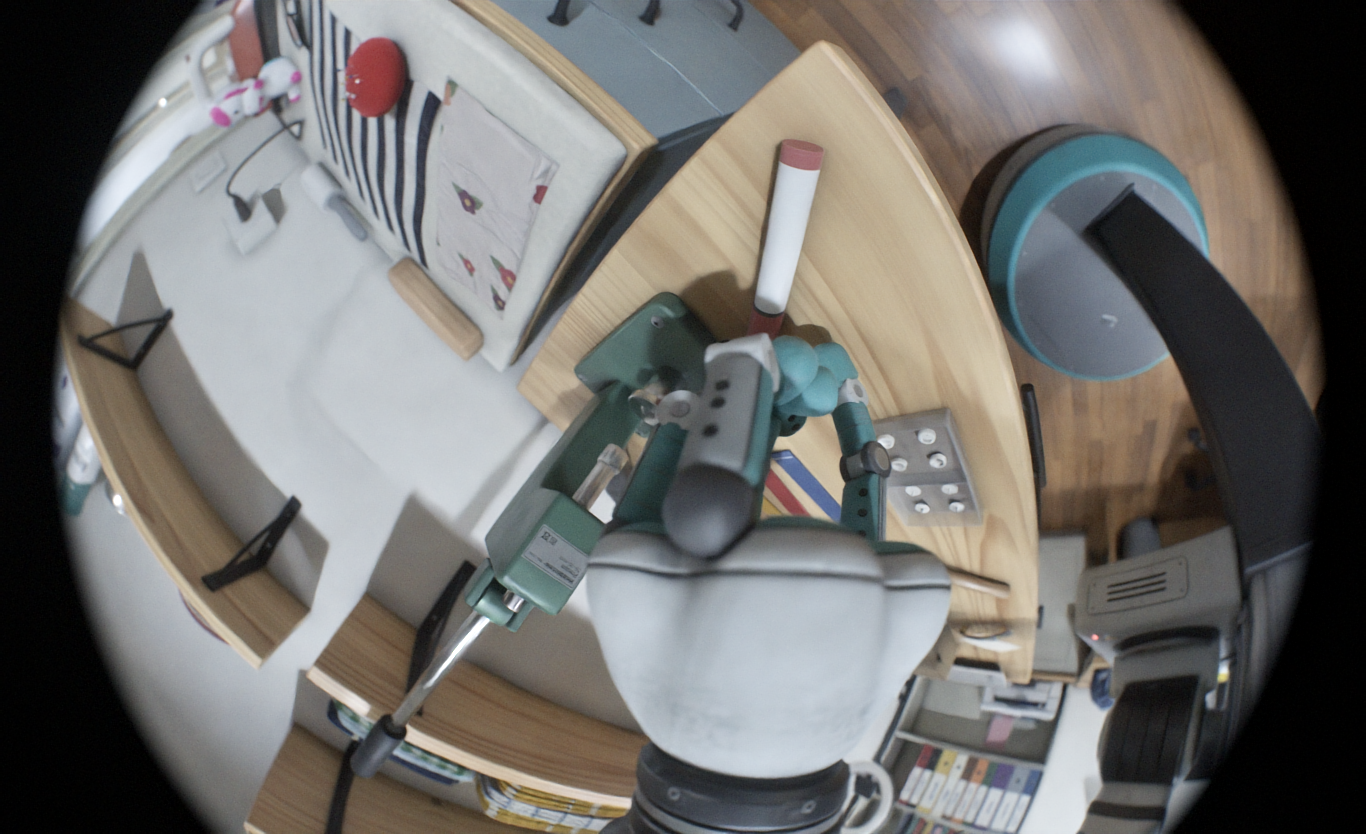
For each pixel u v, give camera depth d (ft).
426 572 1.513
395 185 0.935
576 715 1.720
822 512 1.158
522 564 0.565
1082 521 3.449
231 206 0.838
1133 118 0.708
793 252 0.495
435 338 1.730
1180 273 0.529
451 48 0.428
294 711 0.778
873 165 0.370
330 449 1.307
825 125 0.360
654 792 0.182
